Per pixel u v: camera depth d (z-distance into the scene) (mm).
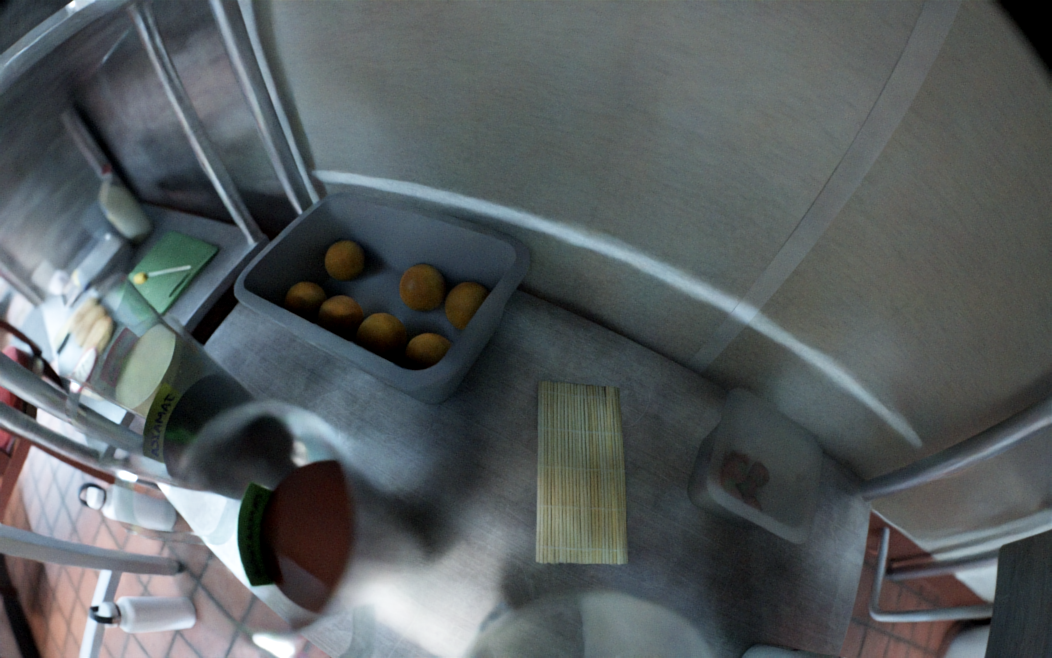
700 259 373
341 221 533
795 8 87
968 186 84
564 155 344
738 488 427
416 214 466
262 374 512
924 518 410
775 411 505
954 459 240
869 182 169
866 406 365
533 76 267
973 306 149
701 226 335
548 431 471
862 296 263
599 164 335
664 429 482
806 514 429
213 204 804
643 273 442
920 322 221
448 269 532
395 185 501
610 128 289
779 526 425
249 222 595
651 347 559
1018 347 111
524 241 499
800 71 134
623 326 553
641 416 489
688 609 388
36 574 497
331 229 534
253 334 544
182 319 567
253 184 636
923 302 204
